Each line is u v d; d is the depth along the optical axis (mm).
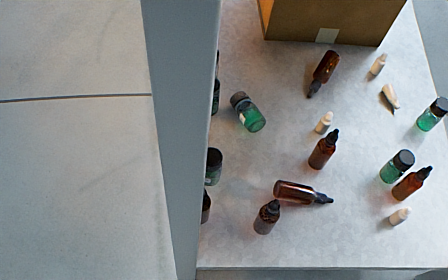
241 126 780
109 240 952
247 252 725
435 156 789
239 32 835
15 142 999
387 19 759
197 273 943
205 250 723
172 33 169
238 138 774
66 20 1095
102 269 936
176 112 233
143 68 1062
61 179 981
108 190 979
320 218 745
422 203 763
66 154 996
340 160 774
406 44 856
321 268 733
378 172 773
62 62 1059
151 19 160
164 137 262
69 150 999
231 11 849
